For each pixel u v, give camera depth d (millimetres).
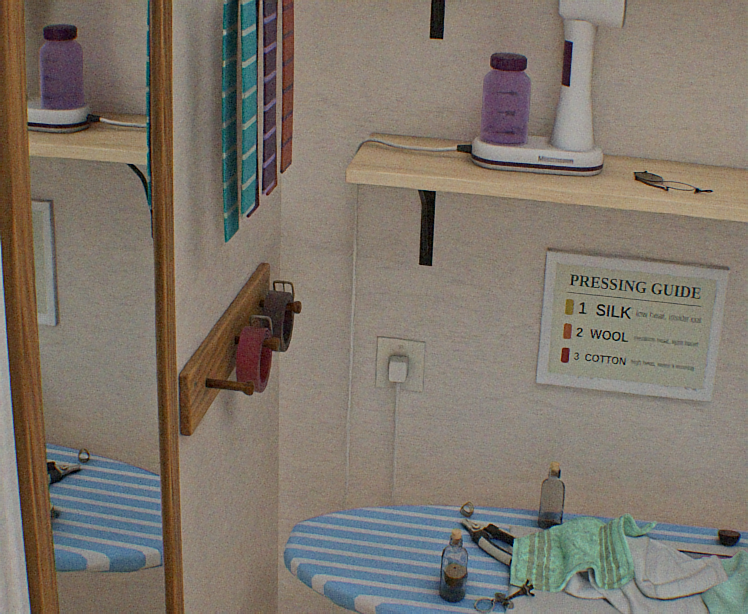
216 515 1728
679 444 1981
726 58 1777
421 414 2048
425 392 2034
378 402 2055
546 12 1806
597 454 2013
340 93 1902
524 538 1832
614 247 1899
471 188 1684
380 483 2102
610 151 1854
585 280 1914
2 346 937
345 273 1994
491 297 1962
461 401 2027
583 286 1917
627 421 1985
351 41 1873
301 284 2014
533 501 2061
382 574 1786
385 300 1996
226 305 1692
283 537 2172
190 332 1529
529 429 2021
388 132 1908
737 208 1624
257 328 1680
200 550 1655
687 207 1636
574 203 1664
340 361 2044
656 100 1816
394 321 2004
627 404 1976
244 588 1938
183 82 1410
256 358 1649
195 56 1446
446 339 1998
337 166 1940
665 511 2023
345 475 2013
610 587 1744
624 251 1898
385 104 1895
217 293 1640
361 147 1820
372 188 1941
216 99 1553
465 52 1847
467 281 1961
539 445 2027
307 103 1917
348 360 2041
